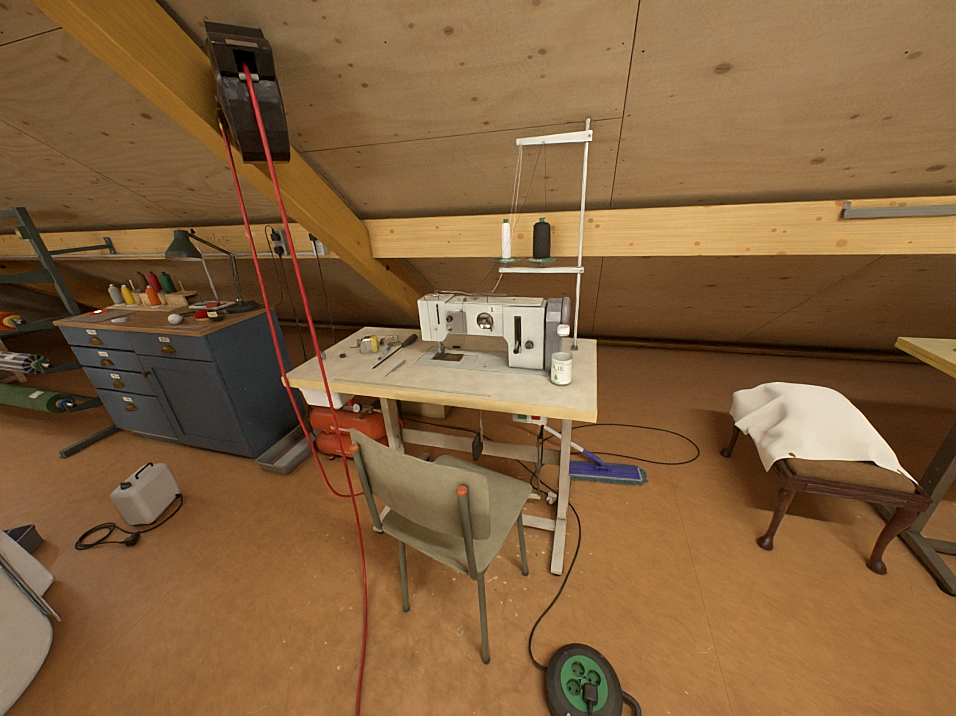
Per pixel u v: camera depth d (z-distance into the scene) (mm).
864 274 1784
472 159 1338
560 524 1529
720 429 2156
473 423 2347
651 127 1106
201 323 1839
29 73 1203
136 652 1221
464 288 2677
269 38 980
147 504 1680
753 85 941
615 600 1294
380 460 913
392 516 1134
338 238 1601
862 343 2767
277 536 1621
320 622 1278
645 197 1426
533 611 1275
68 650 1238
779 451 1391
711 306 2425
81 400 2662
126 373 2054
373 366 1367
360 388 1235
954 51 811
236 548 1575
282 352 2205
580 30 864
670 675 1088
